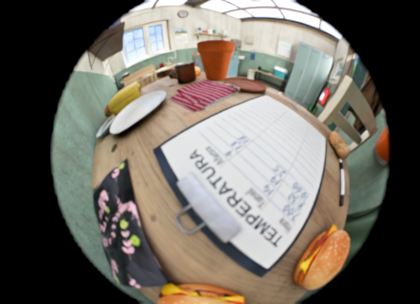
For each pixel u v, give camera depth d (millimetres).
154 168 113
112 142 141
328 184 94
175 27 584
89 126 114
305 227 67
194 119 165
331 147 141
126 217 60
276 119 165
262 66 2115
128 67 690
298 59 1027
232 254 60
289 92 1900
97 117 178
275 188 96
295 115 184
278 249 56
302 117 193
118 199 79
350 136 142
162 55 1010
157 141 138
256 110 178
